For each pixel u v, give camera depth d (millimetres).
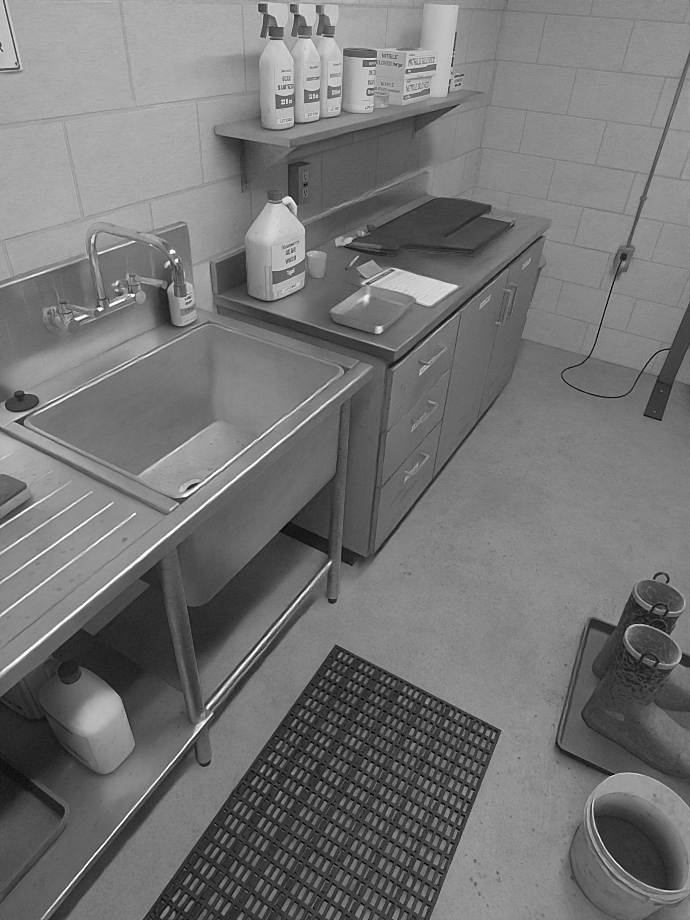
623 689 1608
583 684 1878
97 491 1137
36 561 995
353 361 1561
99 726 1282
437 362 1989
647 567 2291
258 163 1749
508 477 2681
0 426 1265
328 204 2242
